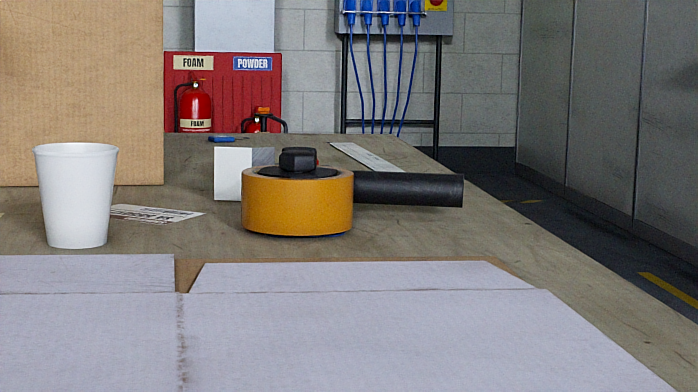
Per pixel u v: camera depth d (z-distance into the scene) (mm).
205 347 695
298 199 1038
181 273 897
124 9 1293
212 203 1225
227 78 6236
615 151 5417
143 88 1310
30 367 651
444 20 6564
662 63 4900
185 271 904
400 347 704
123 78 1304
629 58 5251
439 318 770
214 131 6270
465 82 6876
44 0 1274
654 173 4982
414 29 6548
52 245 1000
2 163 1291
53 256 926
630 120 5241
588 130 5765
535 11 6595
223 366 660
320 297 817
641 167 5119
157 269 890
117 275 868
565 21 6097
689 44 4646
